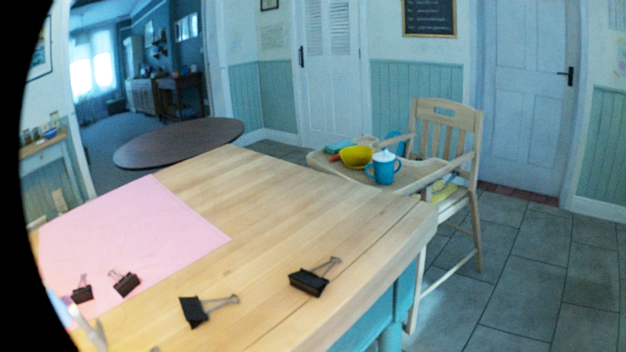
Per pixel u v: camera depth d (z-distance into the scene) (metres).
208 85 4.552
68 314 0.249
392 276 0.506
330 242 0.527
